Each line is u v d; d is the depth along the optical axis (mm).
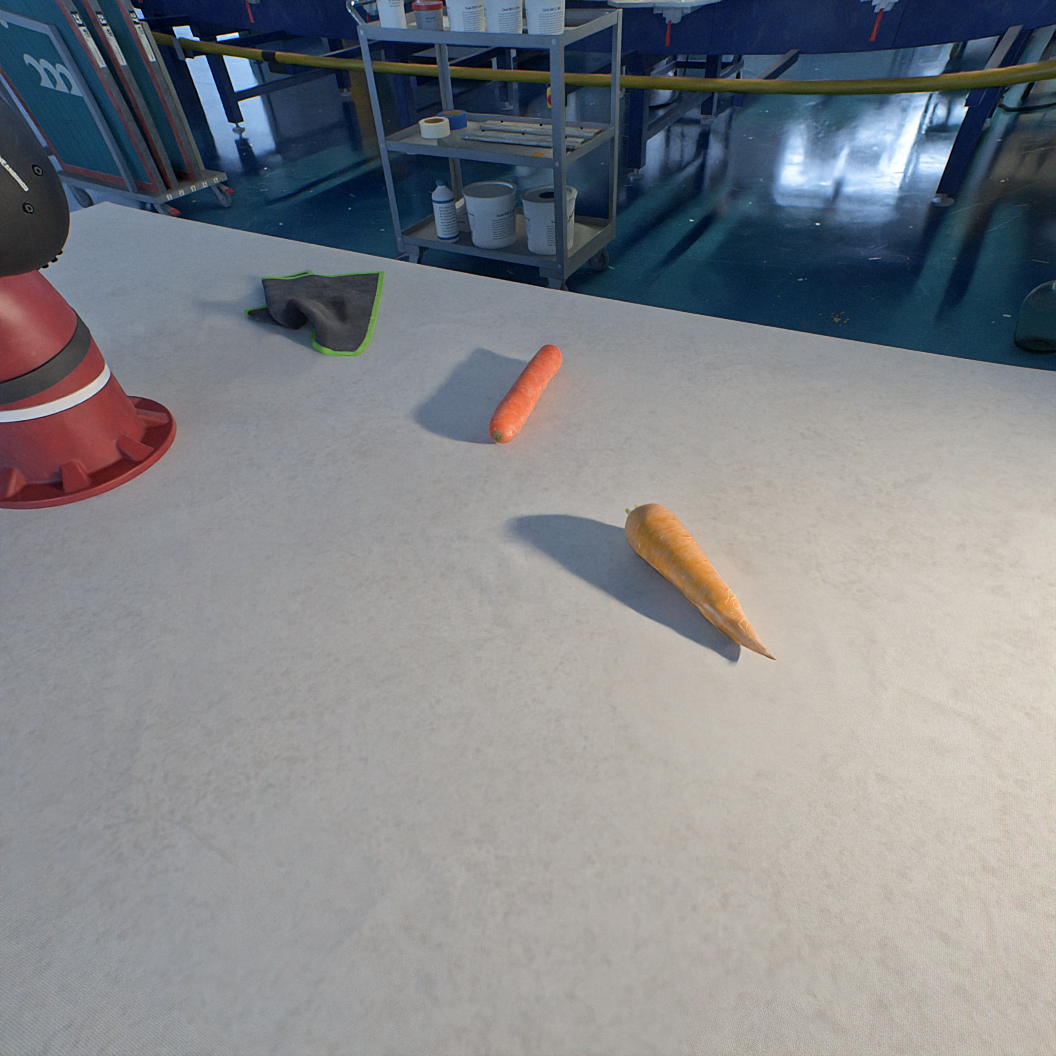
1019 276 2839
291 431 837
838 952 409
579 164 4307
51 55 3464
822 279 2941
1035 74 2437
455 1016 395
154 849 473
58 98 3619
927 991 397
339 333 996
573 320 1016
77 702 564
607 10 2576
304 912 438
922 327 2595
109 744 534
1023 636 565
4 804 506
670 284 2991
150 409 867
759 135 4536
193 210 3994
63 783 513
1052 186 3471
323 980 411
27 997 424
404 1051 386
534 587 630
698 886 438
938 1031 386
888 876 438
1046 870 441
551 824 470
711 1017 389
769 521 680
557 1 2272
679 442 782
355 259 1223
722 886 437
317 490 751
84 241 1332
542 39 2286
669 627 588
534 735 519
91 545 702
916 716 517
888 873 439
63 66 3468
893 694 531
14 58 3600
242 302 1114
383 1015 397
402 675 565
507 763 504
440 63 2974
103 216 1437
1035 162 3726
